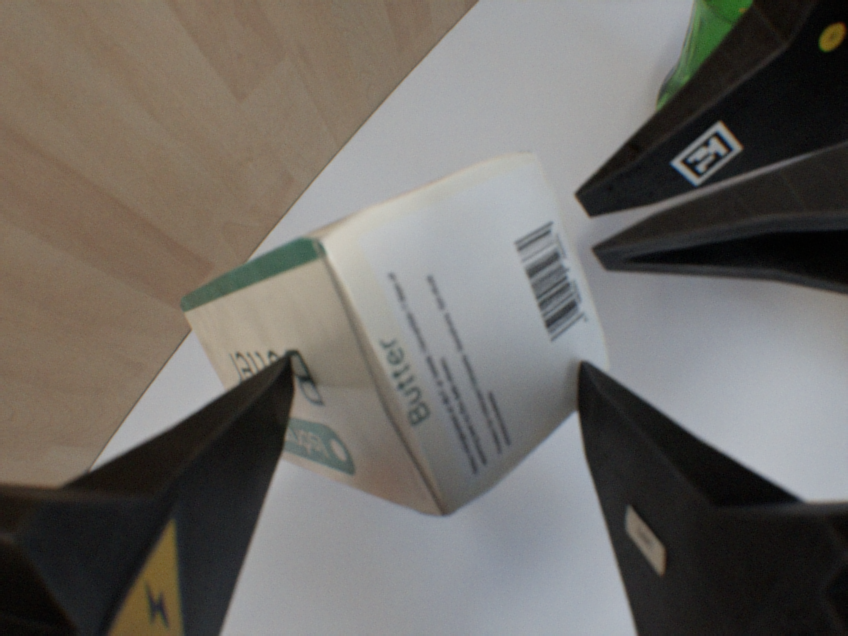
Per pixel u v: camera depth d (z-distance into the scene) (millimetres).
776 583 56
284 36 273
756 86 102
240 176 314
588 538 294
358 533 313
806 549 52
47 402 281
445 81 384
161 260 300
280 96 300
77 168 218
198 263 329
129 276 285
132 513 67
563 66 374
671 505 82
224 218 324
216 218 318
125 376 329
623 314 323
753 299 314
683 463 82
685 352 312
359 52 331
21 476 291
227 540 95
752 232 96
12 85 171
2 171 187
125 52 204
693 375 308
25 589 51
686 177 123
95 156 223
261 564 315
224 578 94
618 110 359
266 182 337
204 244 323
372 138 379
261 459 108
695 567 74
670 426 94
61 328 262
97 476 75
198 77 245
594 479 113
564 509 300
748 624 61
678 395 307
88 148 217
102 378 311
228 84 263
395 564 305
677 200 337
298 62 294
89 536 58
